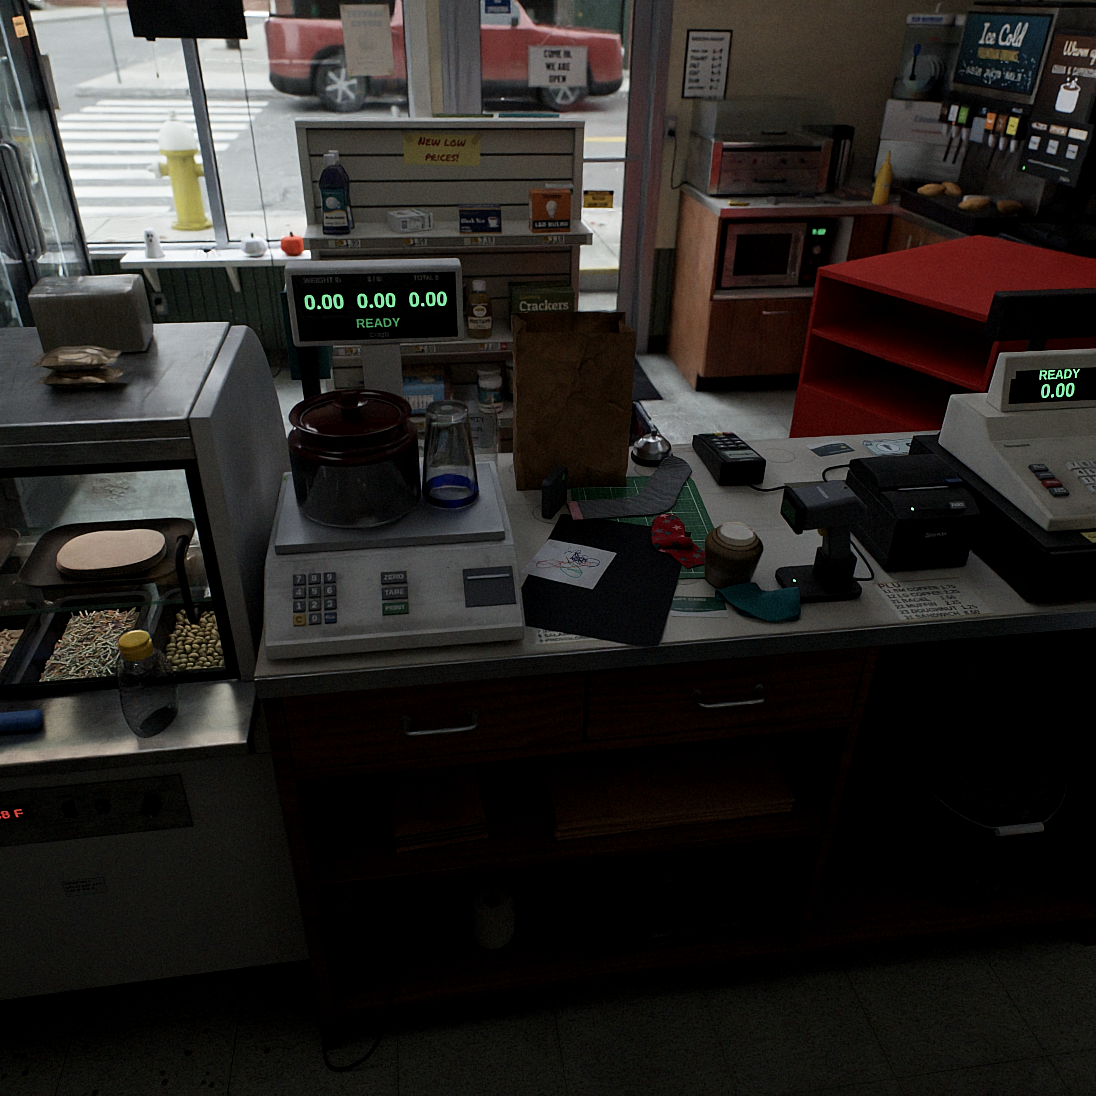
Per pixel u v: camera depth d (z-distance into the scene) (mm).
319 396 1393
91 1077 1698
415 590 1302
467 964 1768
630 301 5036
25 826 1503
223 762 1503
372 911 1865
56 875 1575
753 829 1626
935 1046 1772
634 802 1626
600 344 1592
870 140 4719
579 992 1851
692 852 1678
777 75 4491
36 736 1315
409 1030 1779
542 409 1641
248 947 1745
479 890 1799
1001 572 1486
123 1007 1812
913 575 1493
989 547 1512
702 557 1519
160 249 4352
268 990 1846
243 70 4142
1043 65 3383
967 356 2592
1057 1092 1704
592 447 1692
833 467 1821
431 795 1619
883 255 2841
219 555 1307
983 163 3974
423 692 1334
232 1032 1772
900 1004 1843
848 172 4760
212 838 1587
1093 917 1930
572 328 1697
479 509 1408
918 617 1391
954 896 1883
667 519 1627
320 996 1658
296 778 1382
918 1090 1701
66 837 1529
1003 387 1553
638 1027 1792
